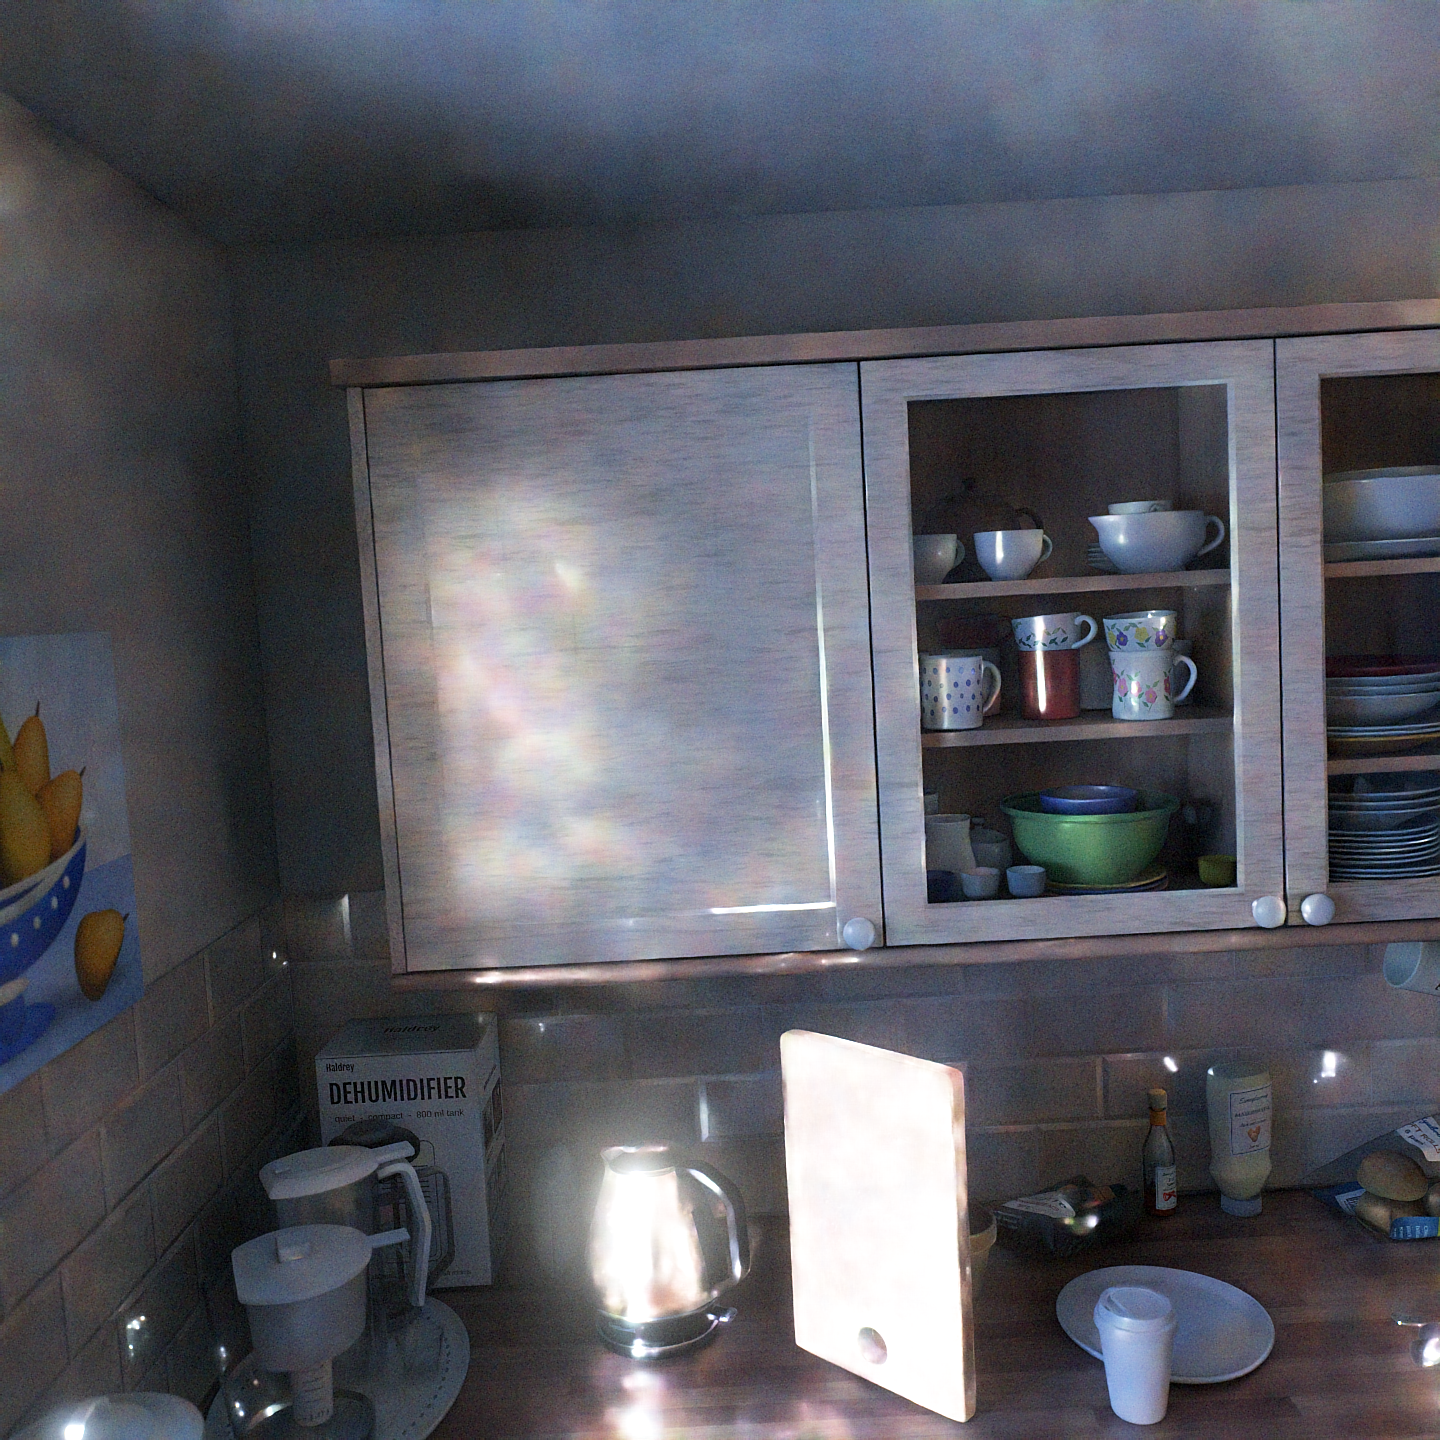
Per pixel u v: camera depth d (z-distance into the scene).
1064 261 1.924
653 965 1.681
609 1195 1.688
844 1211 1.594
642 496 1.644
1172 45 1.379
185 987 1.632
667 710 1.666
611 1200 1.682
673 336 1.935
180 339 1.743
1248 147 1.729
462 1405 1.598
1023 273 1.926
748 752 1.671
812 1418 1.536
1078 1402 1.539
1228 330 1.600
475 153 1.591
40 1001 1.276
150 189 1.658
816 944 1.686
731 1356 1.670
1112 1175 2.035
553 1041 2.018
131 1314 1.449
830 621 1.651
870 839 1.675
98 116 1.412
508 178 1.691
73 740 1.366
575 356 1.604
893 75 1.419
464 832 1.680
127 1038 1.474
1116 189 1.886
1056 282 1.927
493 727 1.669
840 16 1.265
